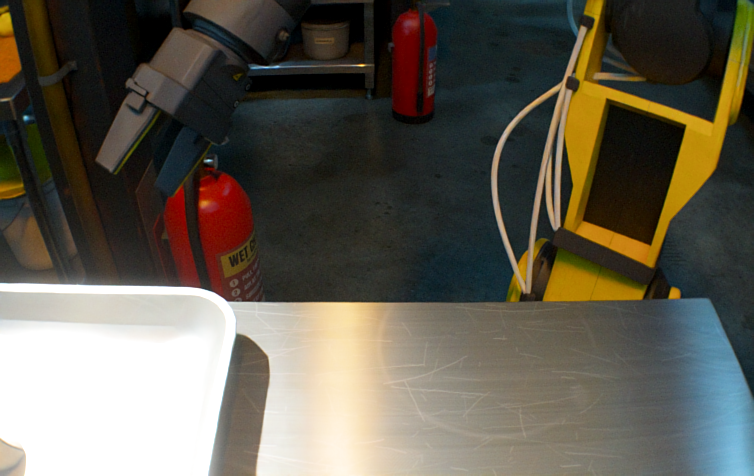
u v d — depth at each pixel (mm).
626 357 359
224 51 481
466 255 1731
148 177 1068
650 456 305
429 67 2157
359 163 2090
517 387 347
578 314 388
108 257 1029
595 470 302
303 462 314
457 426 329
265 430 329
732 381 338
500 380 351
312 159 2114
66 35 806
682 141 537
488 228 1819
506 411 335
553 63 2731
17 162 1142
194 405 337
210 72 476
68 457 309
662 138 582
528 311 391
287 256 1740
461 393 345
